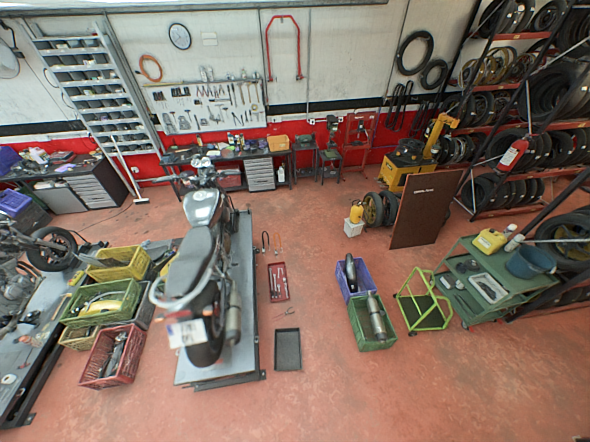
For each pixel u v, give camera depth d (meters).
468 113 3.988
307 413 2.035
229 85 3.682
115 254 2.865
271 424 1.988
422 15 3.430
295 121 4.274
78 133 3.869
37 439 1.958
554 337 2.438
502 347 2.381
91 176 3.737
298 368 2.225
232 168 4.521
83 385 2.027
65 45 2.892
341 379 2.215
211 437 1.937
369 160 5.147
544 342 2.405
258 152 3.982
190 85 3.602
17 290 2.220
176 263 1.479
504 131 3.115
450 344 2.416
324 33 3.407
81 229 3.894
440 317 2.546
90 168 3.725
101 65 3.064
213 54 3.387
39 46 2.896
